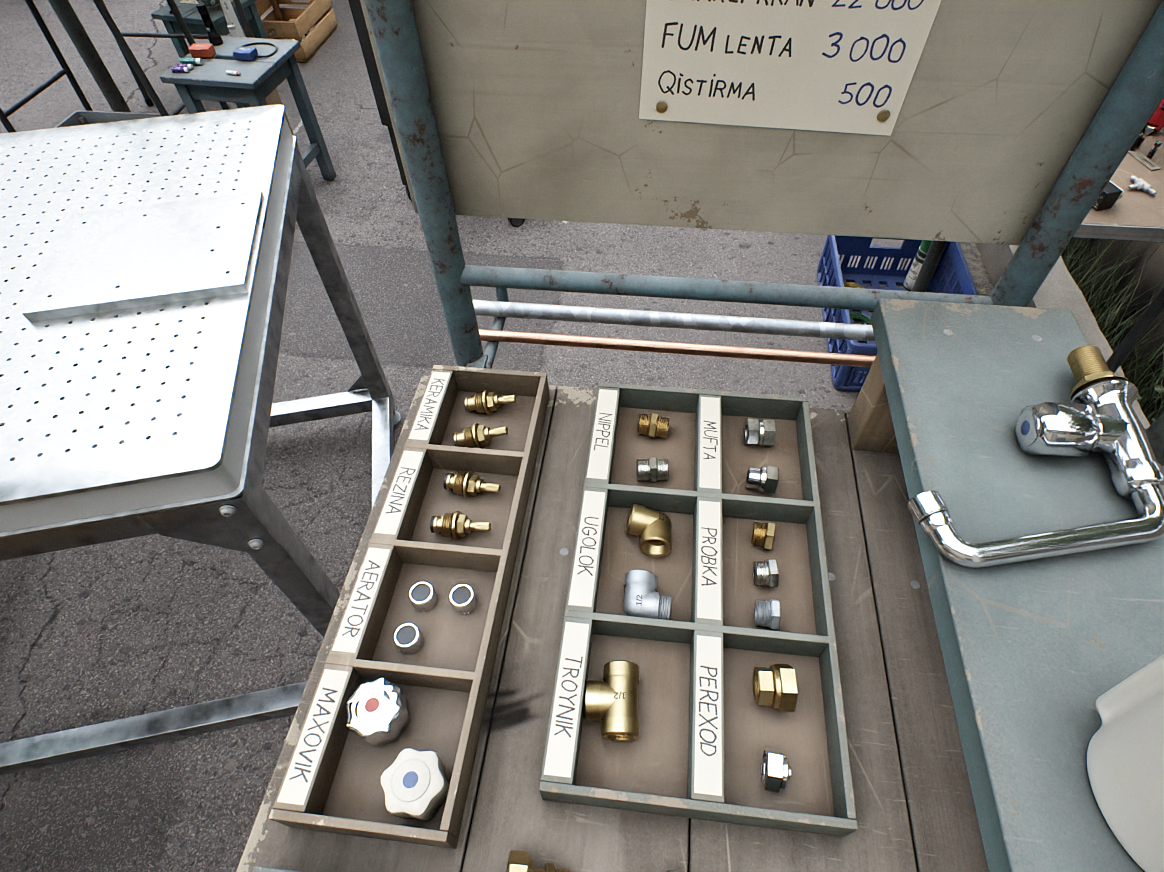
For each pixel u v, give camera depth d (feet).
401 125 1.822
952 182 1.881
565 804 1.505
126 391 2.272
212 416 2.196
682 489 2.015
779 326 2.862
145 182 3.095
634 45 1.692
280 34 9.607
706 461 1.958
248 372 2.470
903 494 2.008
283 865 1.440
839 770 1.460
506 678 1.683
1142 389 6.707
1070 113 1.703
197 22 8.503
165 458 2.091
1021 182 1.859
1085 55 1.597
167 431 2.159
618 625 1.672
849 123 1.782
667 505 1.937
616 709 1.533
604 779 1.524
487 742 1.608
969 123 1.750
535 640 1.743
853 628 1.751
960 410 1.613
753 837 1.460
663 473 1.987
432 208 2.015
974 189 1.890
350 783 1.526
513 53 1.740
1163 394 6.847
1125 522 1.341
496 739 1.593
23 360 2.373
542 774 1.444
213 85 6.301
